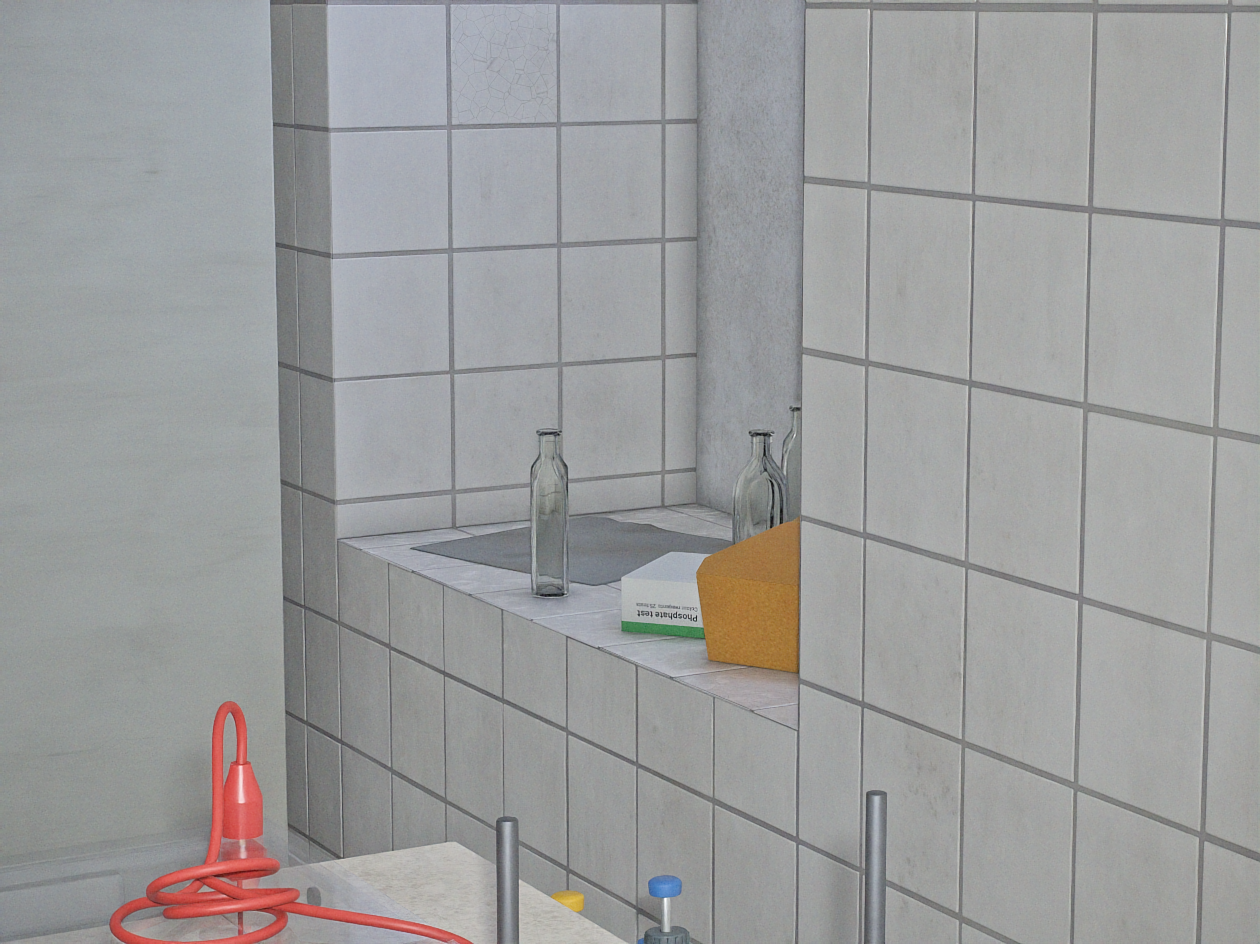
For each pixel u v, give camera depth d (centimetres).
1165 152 209.2
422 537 352.0
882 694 247.7
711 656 286.8
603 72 359.5
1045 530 225.5
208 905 101.3
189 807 344.0
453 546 345.7
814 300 252.1
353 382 349.0
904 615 243.7
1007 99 225.3
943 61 232.4
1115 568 218.2
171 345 334.5
